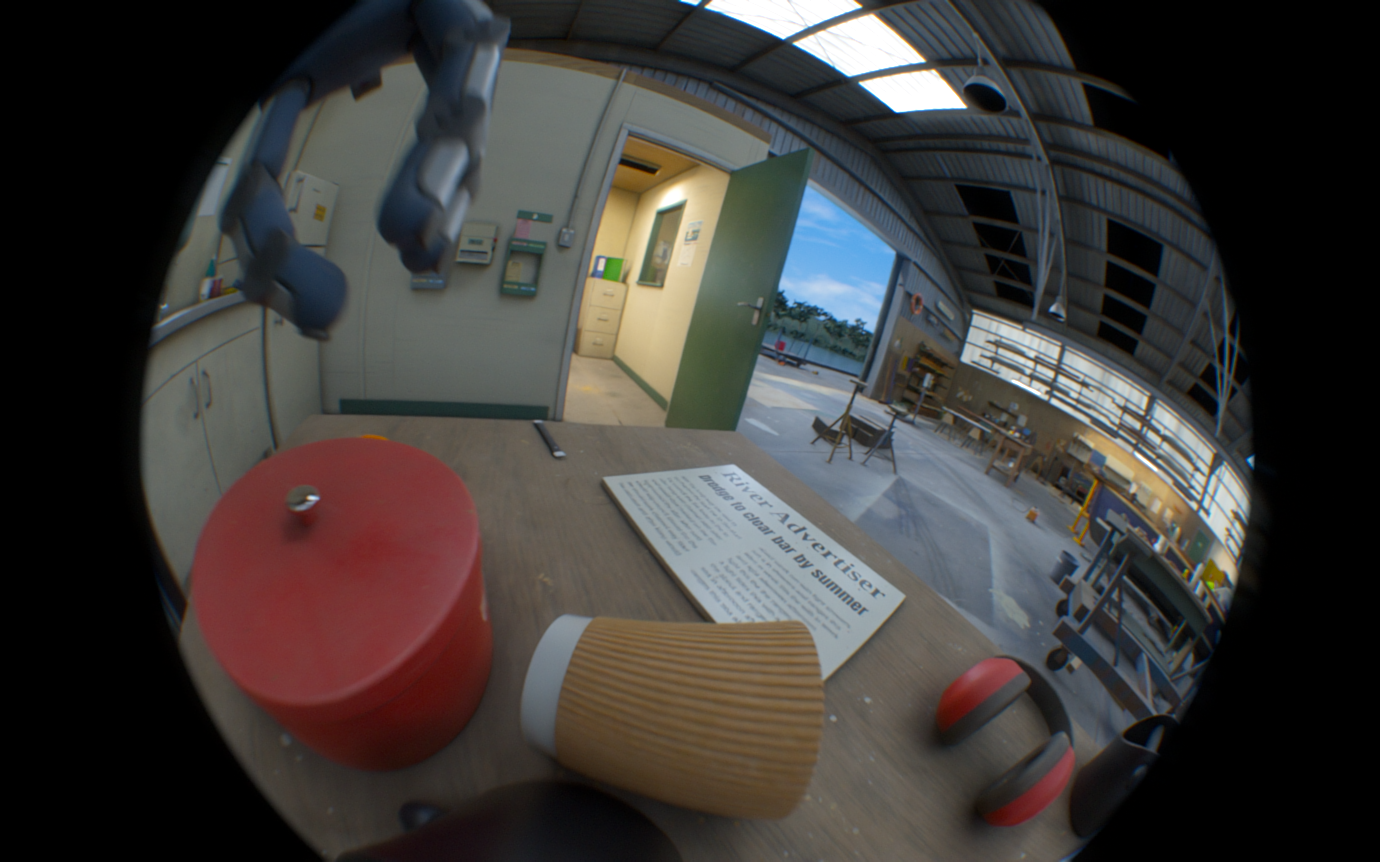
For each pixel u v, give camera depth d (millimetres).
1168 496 2914
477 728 116
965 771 115
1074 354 6537
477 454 354
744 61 3131
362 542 103
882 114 3827
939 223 6771
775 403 4565
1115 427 5260
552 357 2099
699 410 2256
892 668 218
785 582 290
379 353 1495
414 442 330
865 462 3182
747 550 322
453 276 1561
